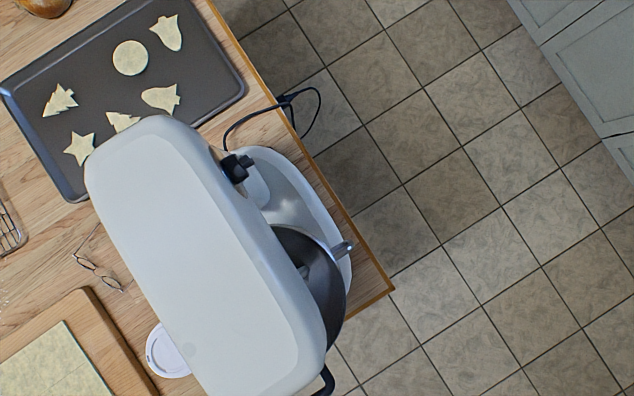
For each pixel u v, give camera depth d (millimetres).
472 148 1600
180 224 331
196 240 330
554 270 1576
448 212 1588
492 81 1612
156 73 689
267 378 325
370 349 1565
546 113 1605
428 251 1582
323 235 640
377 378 1560
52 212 680
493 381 1557
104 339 648
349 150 1602
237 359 326
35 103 688
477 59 1616
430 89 1612
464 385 1556
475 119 1605
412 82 1614
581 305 1569
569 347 1562
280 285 335
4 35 695
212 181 338
